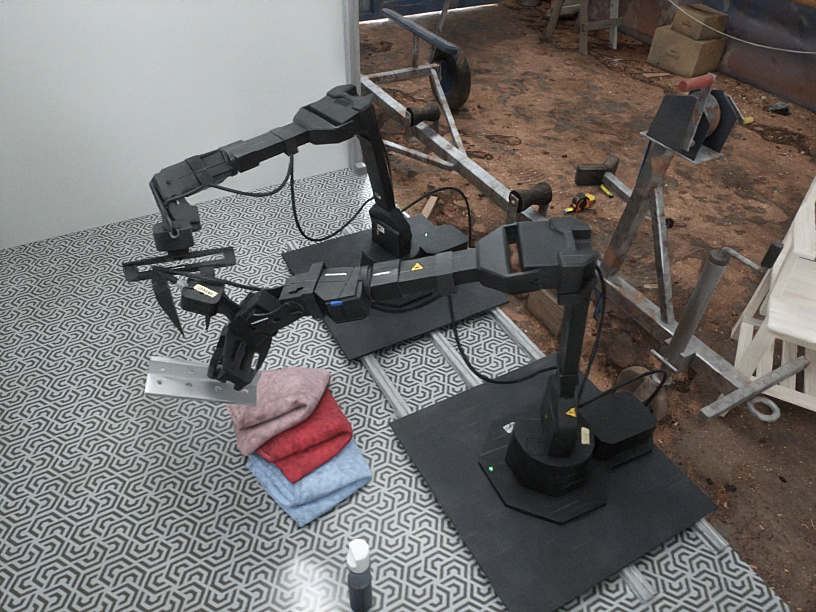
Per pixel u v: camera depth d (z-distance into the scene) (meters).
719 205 3.102
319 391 1.014
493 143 3.572
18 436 1.014
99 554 0.865
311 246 1.398
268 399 0.997
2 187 1.323
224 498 0.936
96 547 0.872
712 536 0.886
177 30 1.303
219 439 1.019
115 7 1.222
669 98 1.574
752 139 3.697
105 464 0.977
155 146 1.431
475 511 0.901
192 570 0.851
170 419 1.048
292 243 1.421
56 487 0.944
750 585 0.853
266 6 1.362
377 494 0.948
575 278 0.651
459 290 1.290
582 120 3.846
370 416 1.063
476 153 3.471
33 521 0.900
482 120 3.811
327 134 0.941
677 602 0.833
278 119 1.542
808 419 2.060
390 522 0.913
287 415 0.965
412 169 3.312
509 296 2.515
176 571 0.849
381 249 1.258
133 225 1.492
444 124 3.753
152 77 1.336
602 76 4.434
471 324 1.249
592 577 0.830
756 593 0.845
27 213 1.382
